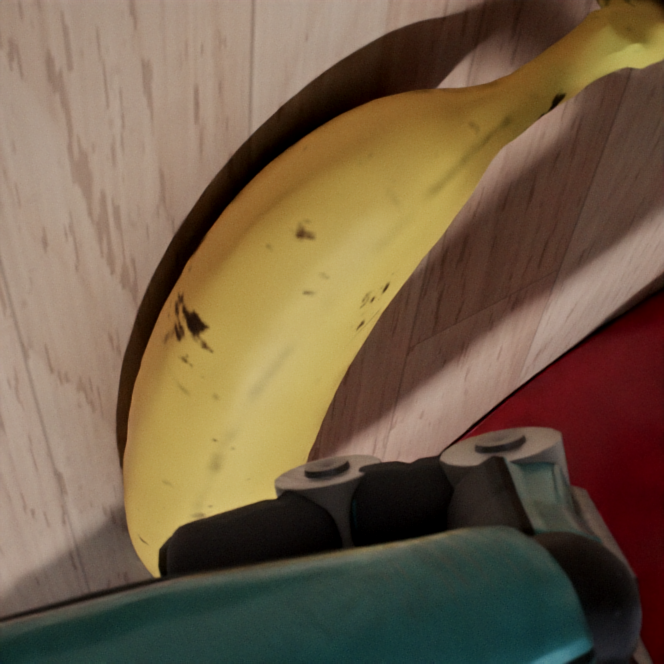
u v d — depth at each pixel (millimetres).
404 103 223
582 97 281
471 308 340
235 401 238
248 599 75
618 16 234
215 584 76
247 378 234
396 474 110
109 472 303
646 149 320
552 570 80
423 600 77
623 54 234
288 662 72
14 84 187
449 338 348
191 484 255
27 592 333
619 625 82
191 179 230
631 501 383
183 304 237
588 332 403
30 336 241
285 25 209
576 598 80
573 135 293
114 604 74
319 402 247
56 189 211
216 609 74
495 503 95
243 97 219
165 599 74
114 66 196
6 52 181
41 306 235
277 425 245
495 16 239
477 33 240
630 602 83
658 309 404
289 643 73
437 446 411
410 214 222
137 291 249
